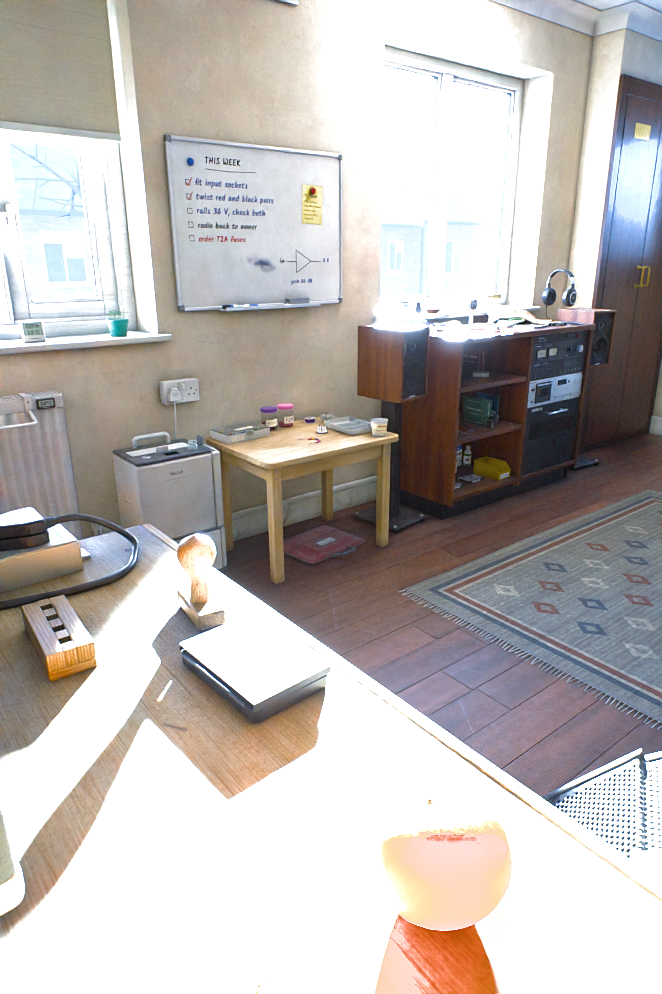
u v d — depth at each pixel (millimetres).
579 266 3947
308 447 2567
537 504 3393
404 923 305
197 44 2328
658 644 2153
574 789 1140
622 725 1789
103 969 286
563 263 3962
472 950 293
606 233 3798
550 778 1608
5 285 2311
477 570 2668
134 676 486
